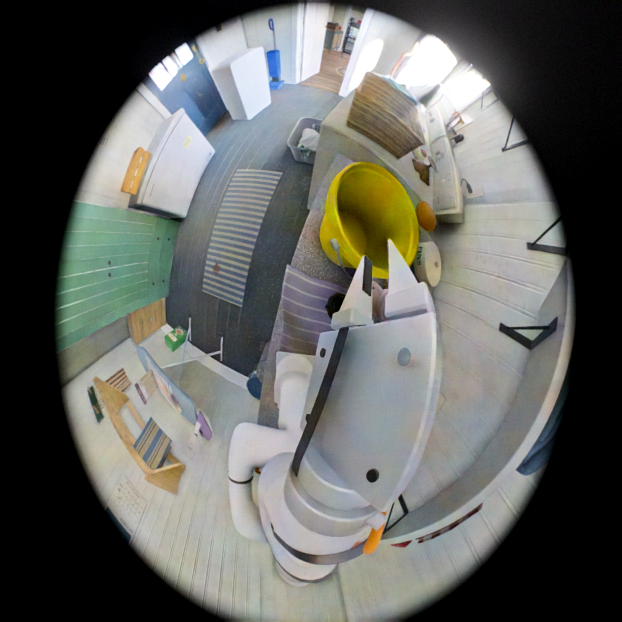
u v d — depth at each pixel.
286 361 0.369
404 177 0.262
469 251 0.189
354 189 0.192
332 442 0.057
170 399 0.400
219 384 1.107
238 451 0.132
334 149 0.300
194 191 0.631
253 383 1.314
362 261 0.107
